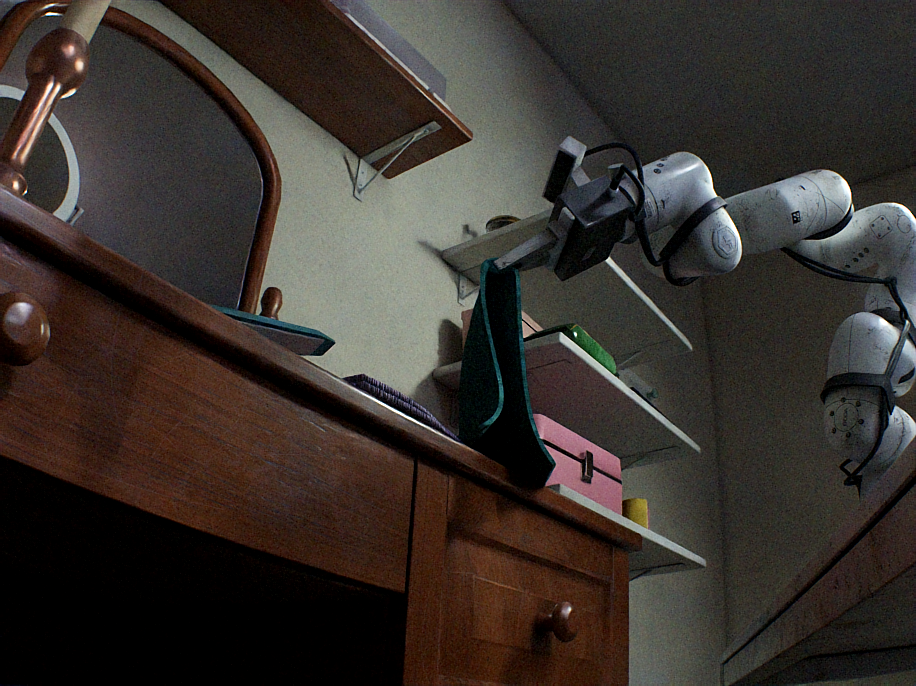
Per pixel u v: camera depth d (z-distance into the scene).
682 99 2.460
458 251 1.548
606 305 1.697
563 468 1.308
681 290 2.775
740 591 2.418
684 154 0.911
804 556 2.336
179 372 0.464
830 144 2.573
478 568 0.665
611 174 0.875
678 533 2.223
